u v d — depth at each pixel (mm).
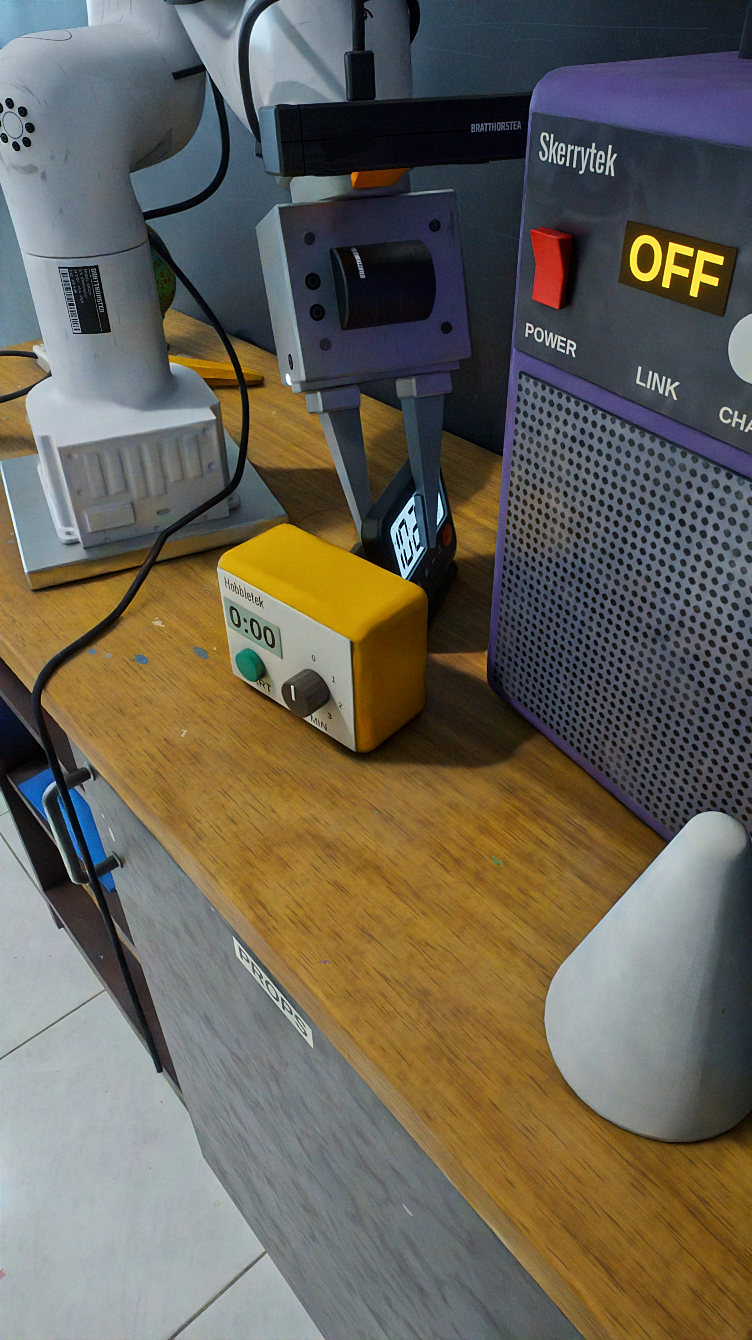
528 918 390
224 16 474
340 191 449
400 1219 489
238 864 415
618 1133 319
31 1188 1120
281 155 375
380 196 459
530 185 332
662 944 288
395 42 436
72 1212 1098
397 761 467
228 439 741
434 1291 498
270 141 381
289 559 464
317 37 421
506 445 401
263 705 503
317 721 475
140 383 599
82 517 594
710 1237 293
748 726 333
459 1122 323
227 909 411
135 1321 1009
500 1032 349
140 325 581
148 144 557
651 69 303
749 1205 300
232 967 542
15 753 1201
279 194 844
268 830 431
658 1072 304
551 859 415
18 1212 1098
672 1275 285
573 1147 315
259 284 931
